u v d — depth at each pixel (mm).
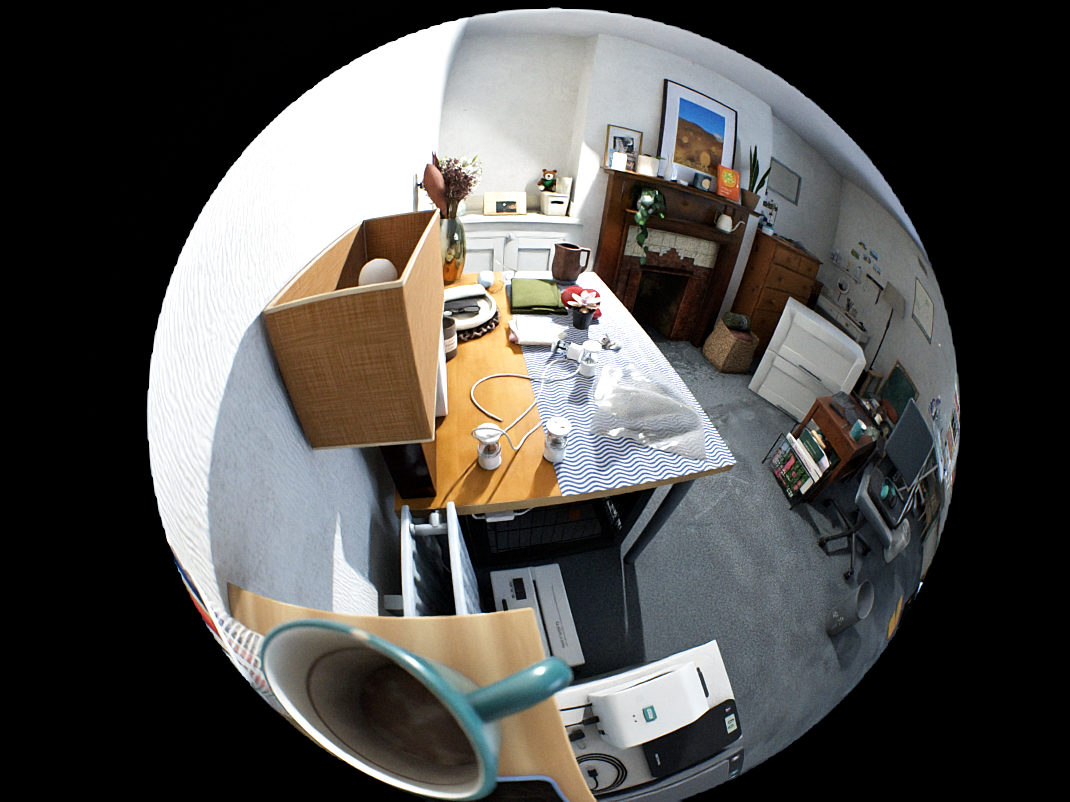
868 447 1368
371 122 360
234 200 89
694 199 1800
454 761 78
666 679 379
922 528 1164
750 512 1509
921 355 1334
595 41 798
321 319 235
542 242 1882
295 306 217
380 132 439
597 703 392
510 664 136
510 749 95
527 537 1322
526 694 68
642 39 645
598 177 1643
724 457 777
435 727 96
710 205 1839
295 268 278
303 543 276
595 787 246
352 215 439
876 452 1032
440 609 665
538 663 80
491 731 63
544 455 724
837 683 504
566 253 1311
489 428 636
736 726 328
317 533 318
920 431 819
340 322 243
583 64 1104
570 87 1282
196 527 88
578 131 1474
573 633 768
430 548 930
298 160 183
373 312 248
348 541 412
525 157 1652
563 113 1444
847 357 1593
